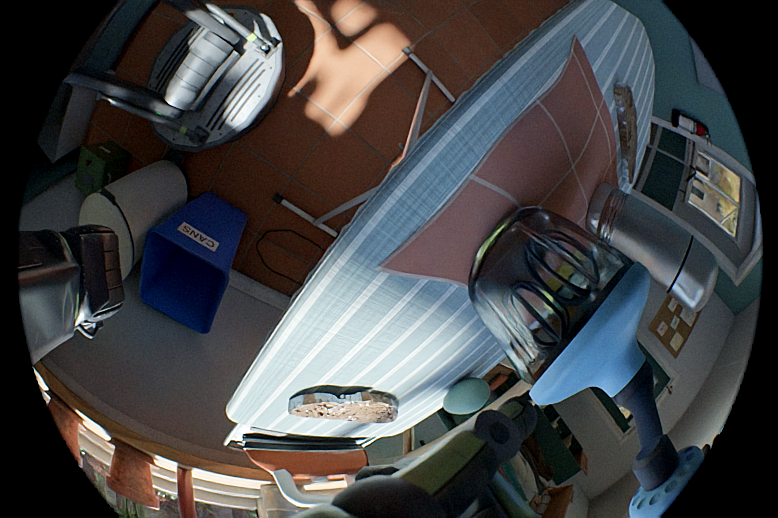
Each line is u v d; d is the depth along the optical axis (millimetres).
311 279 170
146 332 437
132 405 243
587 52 113
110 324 316
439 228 168
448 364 291
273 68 476
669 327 1235
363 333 202
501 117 137
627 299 80
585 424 1616
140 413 250
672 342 1122
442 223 167
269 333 192
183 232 500
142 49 258
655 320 1452
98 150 306
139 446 131
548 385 105
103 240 92
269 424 255
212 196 772
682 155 1300
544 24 106
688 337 919
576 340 94
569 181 193
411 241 166
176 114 370
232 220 771
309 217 994
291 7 488
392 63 765
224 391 548
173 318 541
